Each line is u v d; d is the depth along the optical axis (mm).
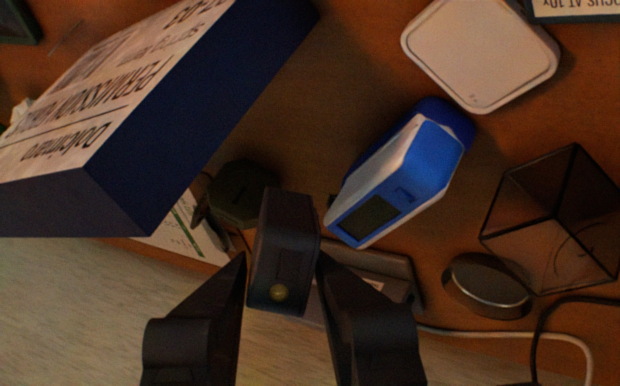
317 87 550
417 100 505
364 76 513
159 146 373
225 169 681
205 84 399
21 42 701
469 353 838
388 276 716
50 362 1046
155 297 1080
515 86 430
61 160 372
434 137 466
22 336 1110
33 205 428
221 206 656
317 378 880
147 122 367
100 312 1094
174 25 478
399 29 459
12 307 1172
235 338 222
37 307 1151
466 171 542
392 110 528
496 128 487
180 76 386
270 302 223
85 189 358
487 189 546
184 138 386
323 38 502
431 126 470
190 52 392
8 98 873
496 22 398
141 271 1135
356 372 176
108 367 1003
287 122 609
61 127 443
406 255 690
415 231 647
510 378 795
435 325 782
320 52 516
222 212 657
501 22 396
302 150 632
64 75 621
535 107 453
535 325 674
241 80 422
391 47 476
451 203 585
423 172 454
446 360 841
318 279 241
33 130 500
